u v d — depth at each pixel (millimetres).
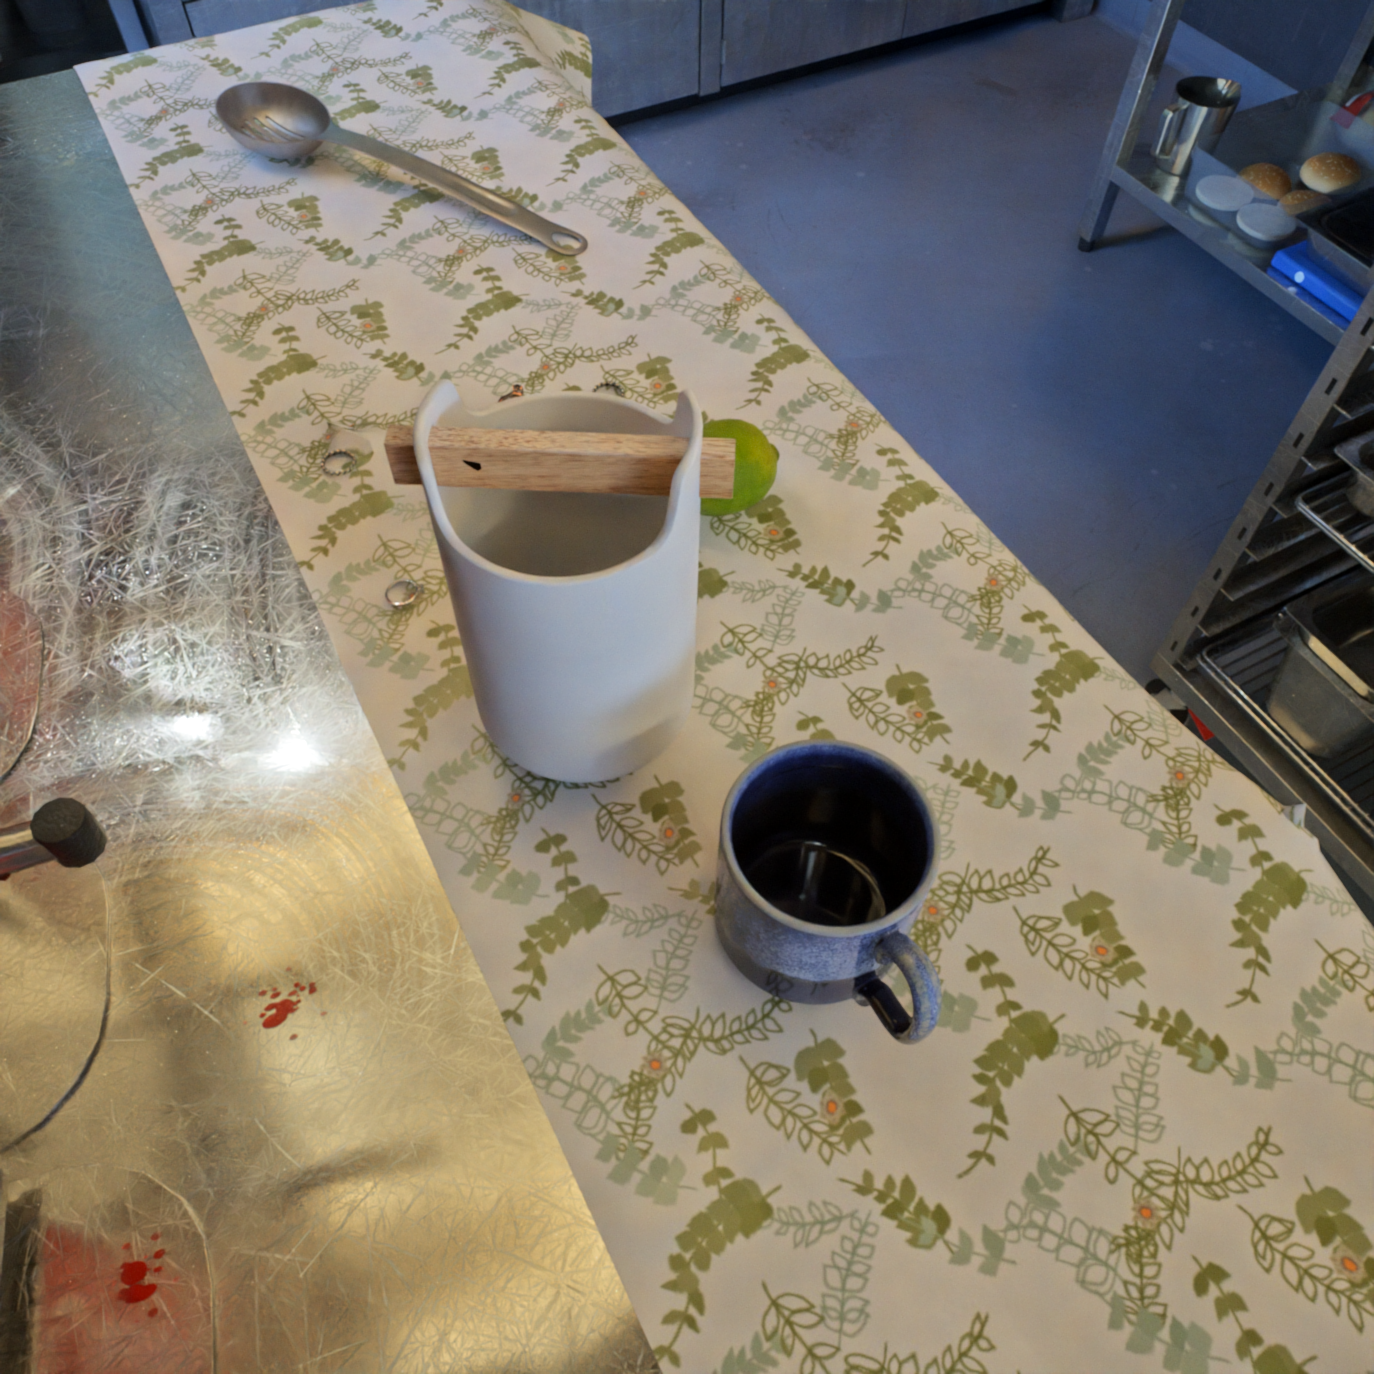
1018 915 542
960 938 535
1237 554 1386
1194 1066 501
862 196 2497
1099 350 2196
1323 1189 471
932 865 457
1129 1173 475
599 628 466
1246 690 1728
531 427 514
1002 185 2527
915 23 2758
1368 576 1382
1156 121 2693
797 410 740
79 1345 433
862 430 732
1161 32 2013
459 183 867
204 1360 431
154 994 517
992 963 528
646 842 562
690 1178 472
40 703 609
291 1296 446
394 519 686
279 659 628
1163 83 2798
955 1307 445
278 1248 456
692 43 2513
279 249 848
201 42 1018
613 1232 460
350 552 669
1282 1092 493
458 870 553
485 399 752
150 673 621
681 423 474
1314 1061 501
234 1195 468
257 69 1000
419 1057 501
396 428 459
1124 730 598
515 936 533
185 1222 459
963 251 2381
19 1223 458
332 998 516
